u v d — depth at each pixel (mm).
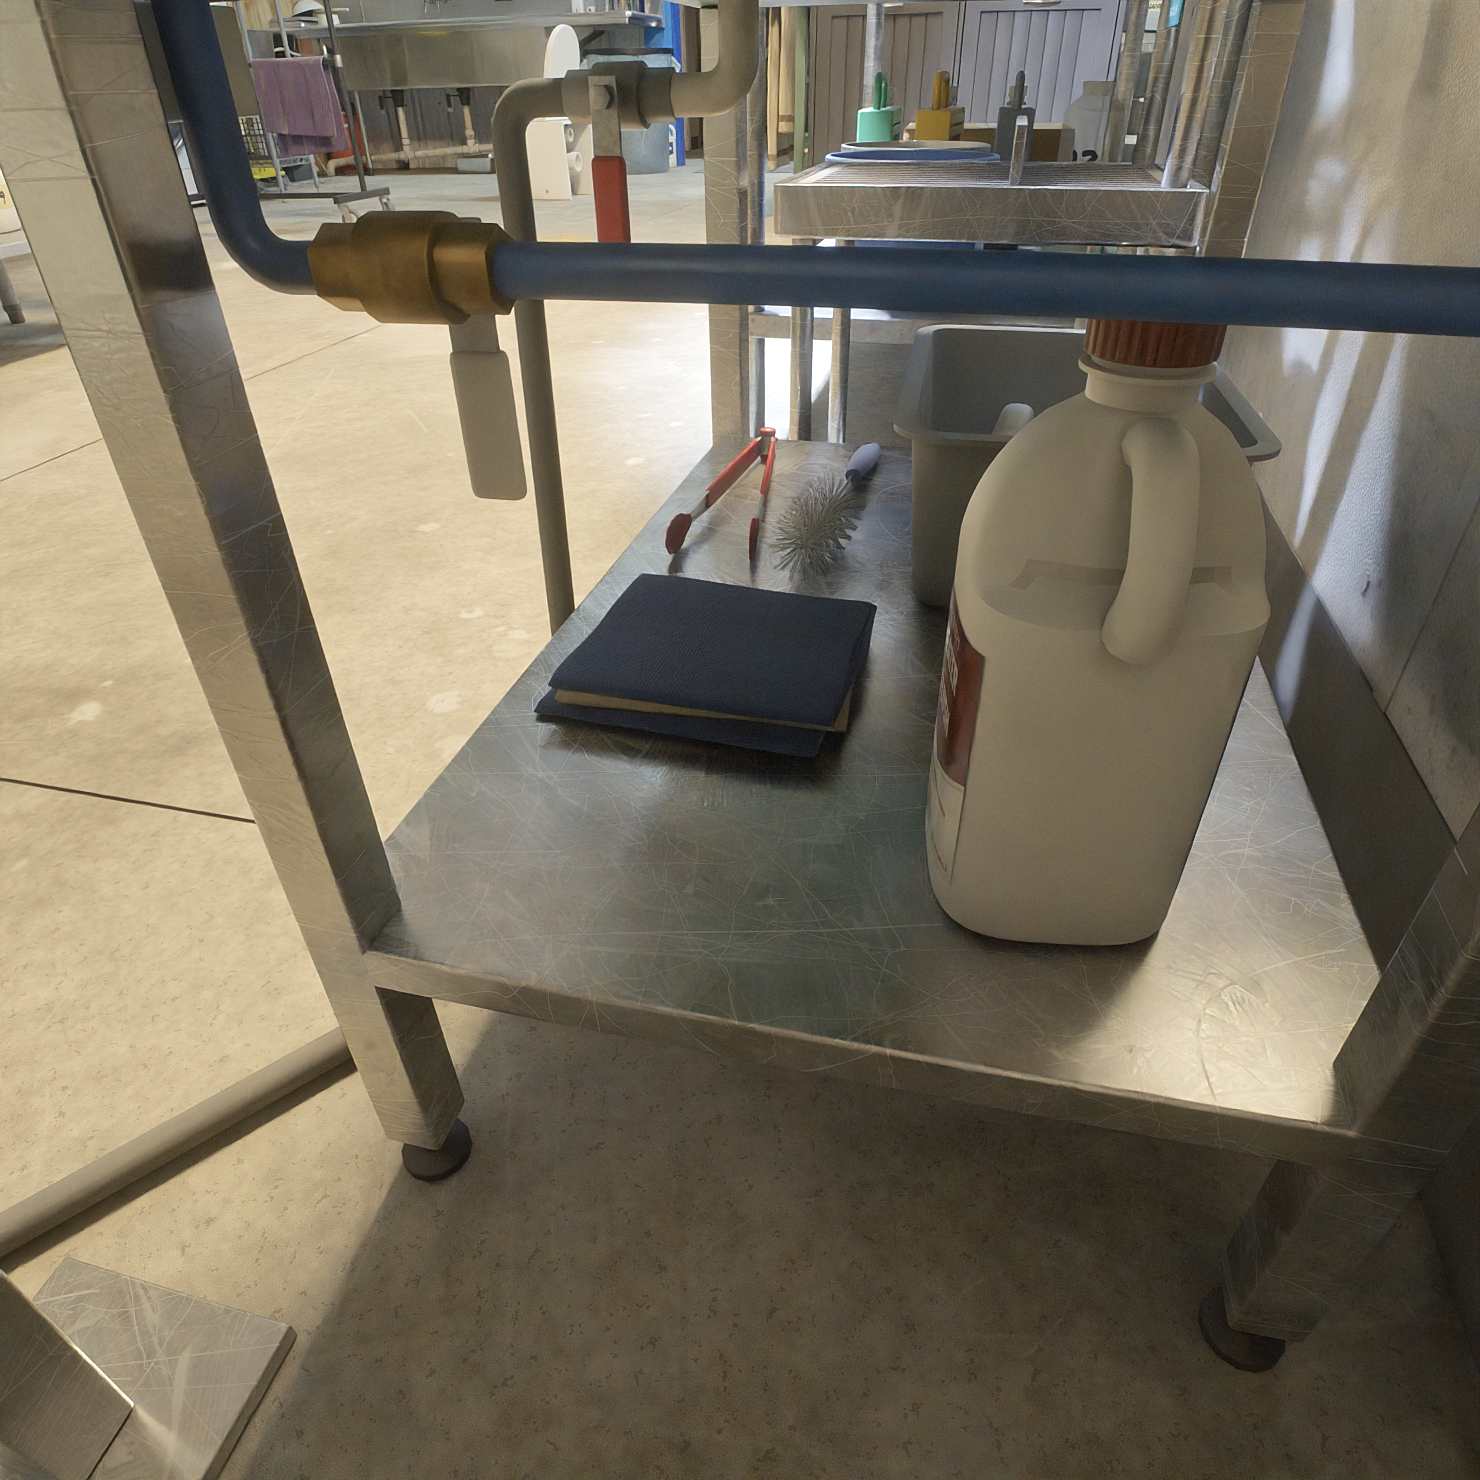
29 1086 586
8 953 677
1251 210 771
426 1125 502
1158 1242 502
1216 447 326
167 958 673
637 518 1331
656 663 579
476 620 1089
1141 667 334
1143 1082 364
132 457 296
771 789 516
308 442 1644
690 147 8500
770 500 862
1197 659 330
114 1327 459
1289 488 898
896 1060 379
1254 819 491
